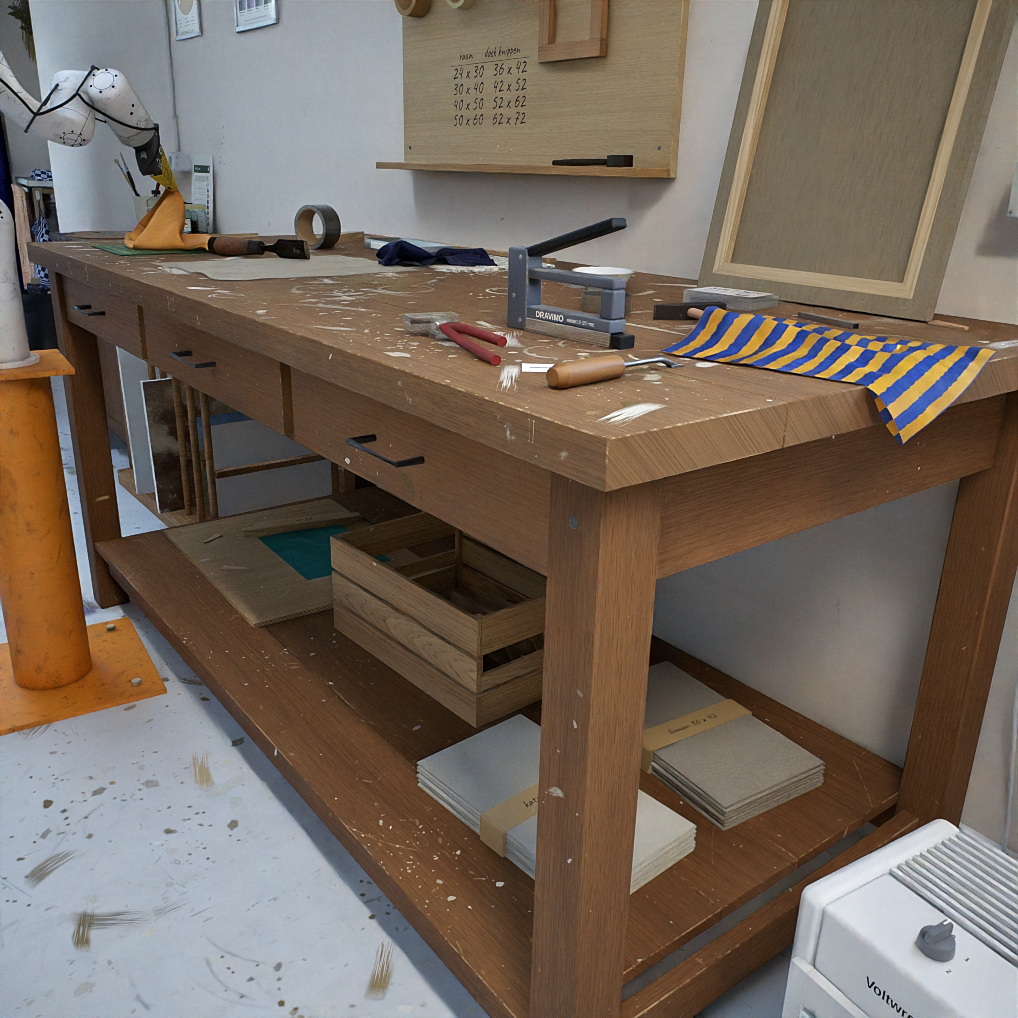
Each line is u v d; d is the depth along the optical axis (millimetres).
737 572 1739
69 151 4785
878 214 1312
